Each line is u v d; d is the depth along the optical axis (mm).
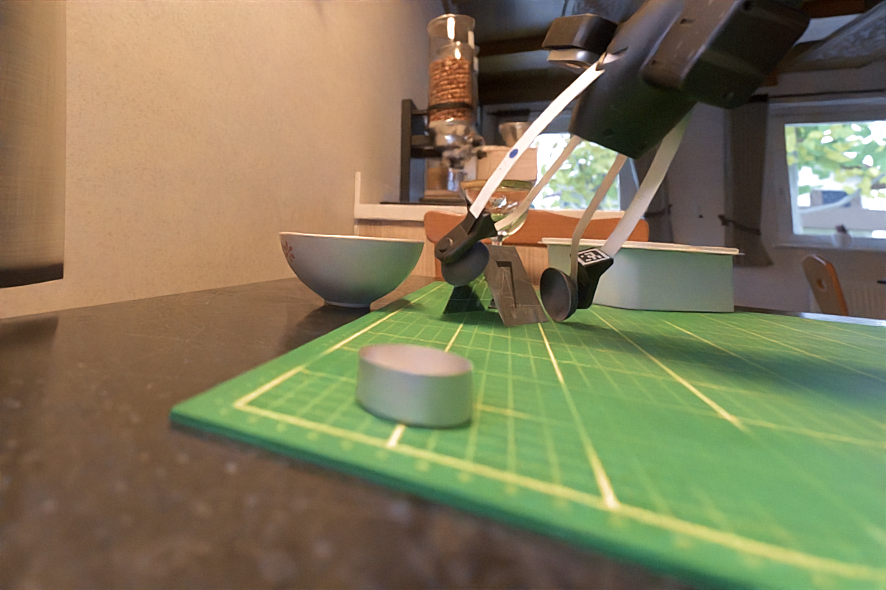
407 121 1371
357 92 1344
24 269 322
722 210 4324
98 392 163
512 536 97
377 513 102
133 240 539
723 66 245
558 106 301
